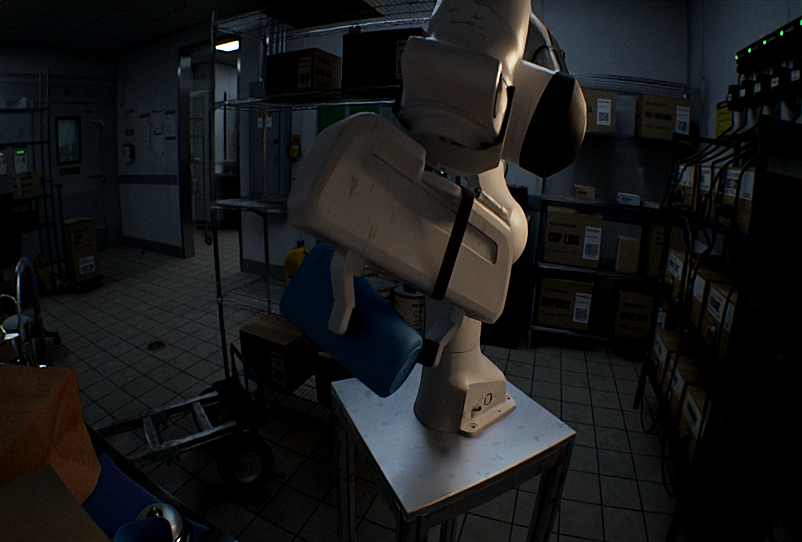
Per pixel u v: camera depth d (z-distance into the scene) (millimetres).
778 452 1131
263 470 1612
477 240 315
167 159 4954
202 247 5763
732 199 1185
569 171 3119
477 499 610
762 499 1162
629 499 1527
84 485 418
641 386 2158
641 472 1678
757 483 1097
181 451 1429
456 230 284
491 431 724
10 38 3320
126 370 2380
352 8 1663
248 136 4320
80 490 407
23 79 3793
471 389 721
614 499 1542
